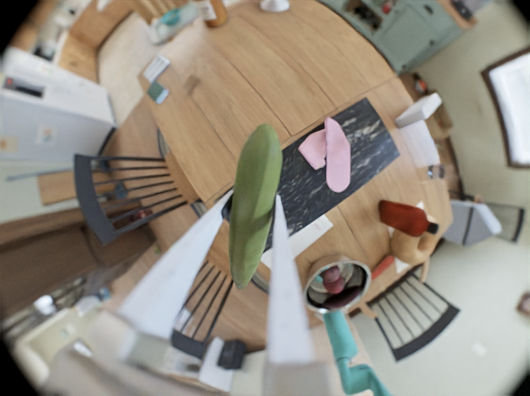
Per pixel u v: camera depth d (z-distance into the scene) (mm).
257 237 101
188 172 420
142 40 907
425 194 401
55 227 315
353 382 171
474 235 484
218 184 423
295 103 379
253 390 865
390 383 405
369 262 447
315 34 329
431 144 370
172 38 440
